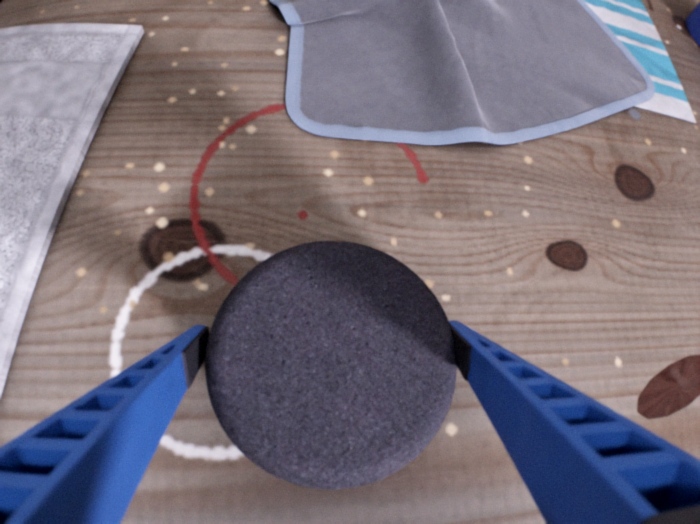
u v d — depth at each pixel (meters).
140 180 0.176
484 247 0.188
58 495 0.059
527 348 0.177
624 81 0.235
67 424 0.079
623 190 0.211
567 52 0.234
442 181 0.196
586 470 0.067
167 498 0.142
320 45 0.208
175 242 0.170
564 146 0.213
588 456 0.068
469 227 0.190
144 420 0.093
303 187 0.185
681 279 0.200
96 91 0.181
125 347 0.155
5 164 0.165
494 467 0.161
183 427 0.150
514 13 0.238
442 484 0.156
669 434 0.174
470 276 0.183
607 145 0.219
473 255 0.186
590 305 0.187
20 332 0.151
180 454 0.147
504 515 0.156
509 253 0.189
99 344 0.154
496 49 0.225
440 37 0.198
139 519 0.139
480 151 0.204
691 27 0.271
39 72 0.181
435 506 0.154
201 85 0.194
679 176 0.221
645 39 0.256
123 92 0.188
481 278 0.184
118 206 0.171
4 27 0.193
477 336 0.132
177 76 0.194
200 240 0.171
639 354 0.184
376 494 0.152
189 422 0.151
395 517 0.151
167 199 0.175
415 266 0.181
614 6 0.263
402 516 0.151
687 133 0.234
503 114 0.212
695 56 0.265
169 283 0.165
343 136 0.194
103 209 0.170
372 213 0.186
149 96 0.189
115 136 0.180
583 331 0.183
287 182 0.185
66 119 0.175
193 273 0.167
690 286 0.199
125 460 0.082
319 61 0.205
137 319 0.159
